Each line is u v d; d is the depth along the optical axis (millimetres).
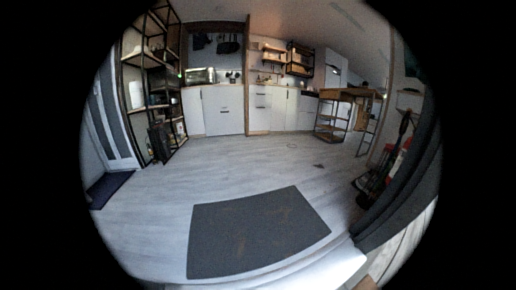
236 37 1390
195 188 713
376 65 1491
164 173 821
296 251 364
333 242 374
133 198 484
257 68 1857
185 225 442
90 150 395
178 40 934
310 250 362
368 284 141
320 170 976
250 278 262
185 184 736
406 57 166
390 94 609
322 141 1785
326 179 848
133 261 169
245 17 995
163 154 995
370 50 1099
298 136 1983
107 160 595
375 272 172
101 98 364
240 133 1993
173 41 877
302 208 594
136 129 743
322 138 1850
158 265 215
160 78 874
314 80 2026
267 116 1807
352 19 621
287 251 368
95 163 454
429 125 110
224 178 850
